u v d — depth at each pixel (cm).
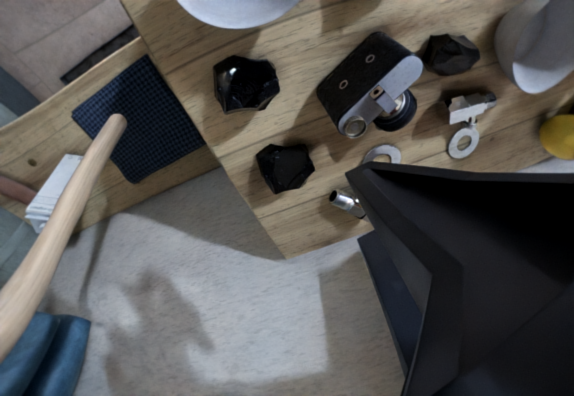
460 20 23.6
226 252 53.3
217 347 40.7
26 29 74.1
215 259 53.1
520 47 25.6
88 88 51.6
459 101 28.1
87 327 40.4
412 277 5.4
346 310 38.8
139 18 19.7
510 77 24.0
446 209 7.1
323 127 30.4
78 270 66.2
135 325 48.0
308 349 36.7
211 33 22.1
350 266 43.3
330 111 24.4
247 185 34.1
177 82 24.5
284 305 42.5
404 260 5.7
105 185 69.5
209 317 44.9
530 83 25.5
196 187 71.0
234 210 60.4
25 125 53.2
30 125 53.5
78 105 53.5
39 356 30.4
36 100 87.7
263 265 48.7
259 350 38.6
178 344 42.9
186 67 23.7
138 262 59.8
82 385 41.9
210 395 35.4
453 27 24.1
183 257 56.1
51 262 17.2
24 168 60.3
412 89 28.6
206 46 22.8
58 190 52.0
